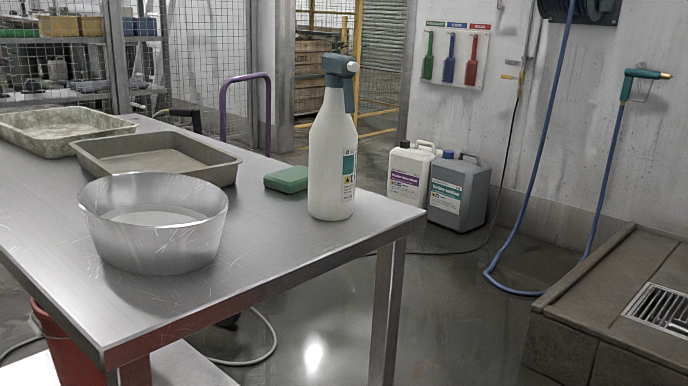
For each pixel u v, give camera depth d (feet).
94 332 1.686
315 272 2.267
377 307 2.999
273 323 6.691
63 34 10.679
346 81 2.399
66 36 10.729
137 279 2.015
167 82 12.365
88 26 10.987
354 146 2.572
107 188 2.425
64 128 4.176
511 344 6.483
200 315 1.859
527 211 9.578
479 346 6.416
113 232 1.979
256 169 3.409
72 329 1.756
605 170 8.261
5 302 6.883
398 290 2.963
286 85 13.694
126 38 11.293
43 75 20.440
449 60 9.841
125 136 3.501
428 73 10.204
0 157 3.419
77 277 2.010
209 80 15.645
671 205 7.965
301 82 18.506
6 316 6.587
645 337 5.483
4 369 4.406
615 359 5.339
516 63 9.130
